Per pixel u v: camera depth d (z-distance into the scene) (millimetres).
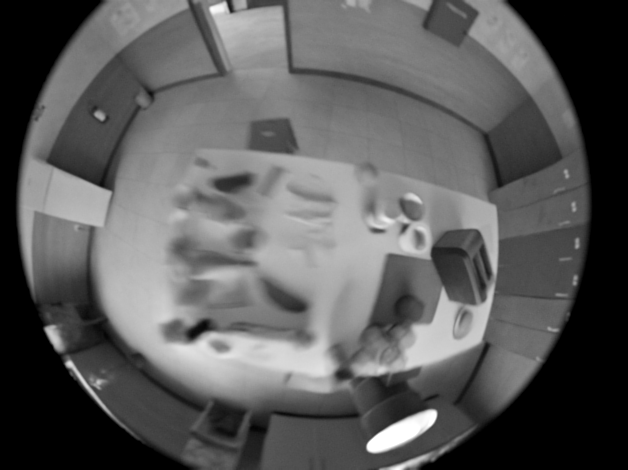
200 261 465
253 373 941
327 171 566
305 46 1313
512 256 789
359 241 508
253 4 2998
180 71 1539
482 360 675
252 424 693
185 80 1729
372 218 473
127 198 1348
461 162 1422
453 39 587
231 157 585
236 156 585
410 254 493
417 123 1535
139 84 1516
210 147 1459
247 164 576
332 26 1018
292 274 486
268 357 355
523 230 698
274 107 1564
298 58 1490
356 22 916
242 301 459
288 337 386
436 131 1519
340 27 1014
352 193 546
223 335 390
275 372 952
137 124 1668
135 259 1173
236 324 417
